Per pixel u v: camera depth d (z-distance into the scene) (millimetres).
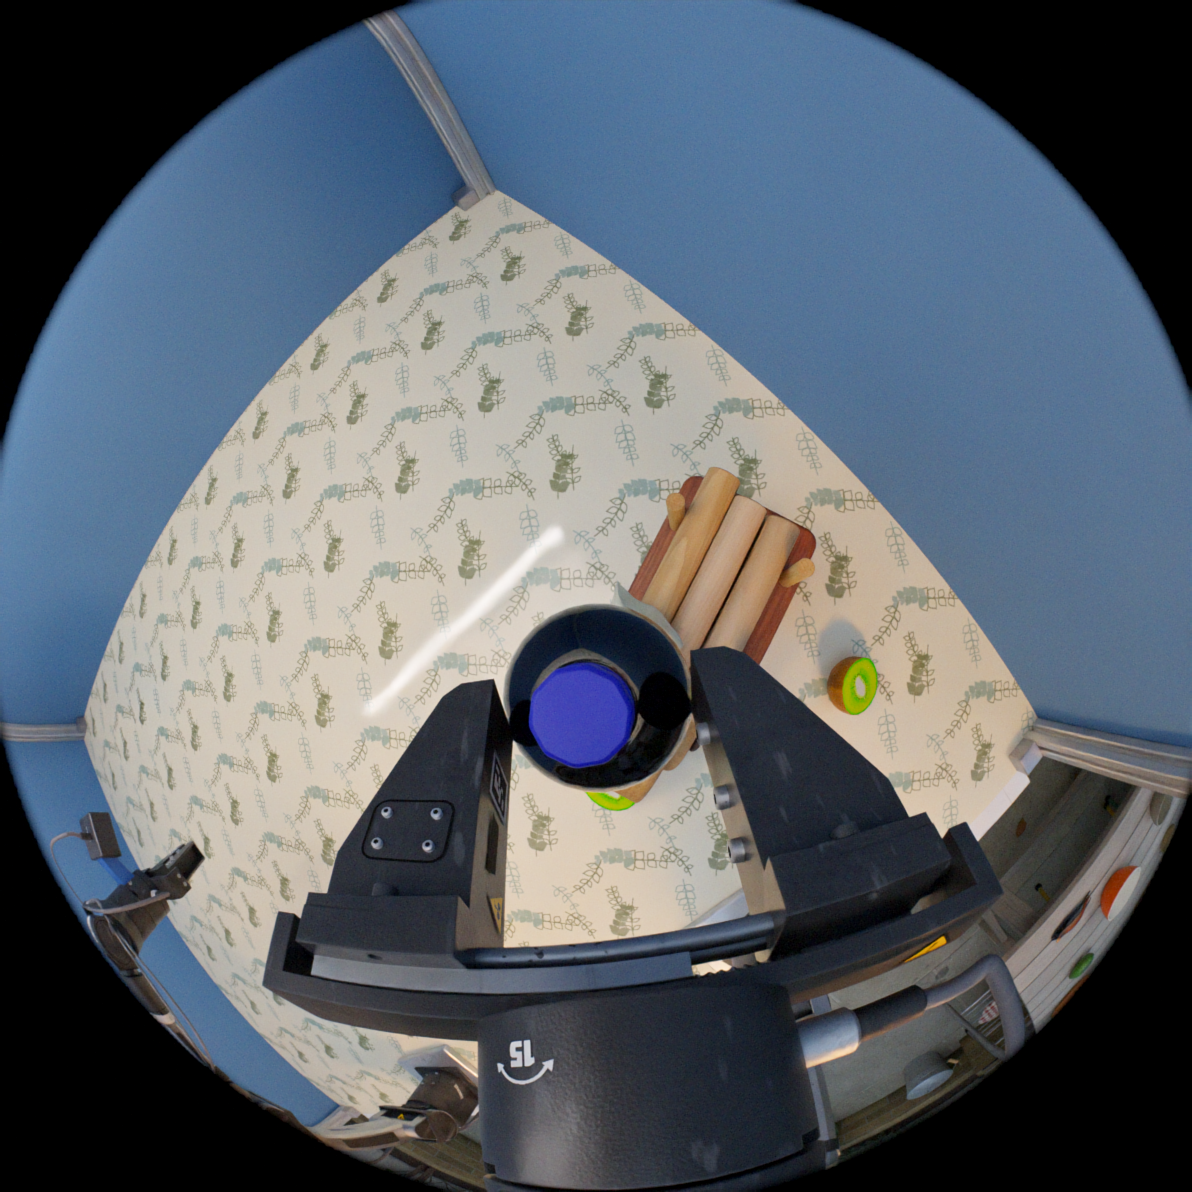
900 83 102
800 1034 60
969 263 180
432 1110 376
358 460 588
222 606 612
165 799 618
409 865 94
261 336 561
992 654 449
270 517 607
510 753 150
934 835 76
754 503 348
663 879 487
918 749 456
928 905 86
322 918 76
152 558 657
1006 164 99
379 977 72
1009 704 440
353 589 573
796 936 78
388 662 557
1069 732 356
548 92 303
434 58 313
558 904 502
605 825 502
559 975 73
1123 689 250
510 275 579
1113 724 281
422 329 592
